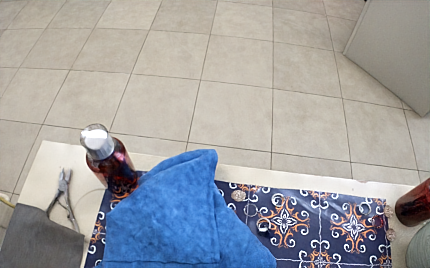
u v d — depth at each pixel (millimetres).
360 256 378
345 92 1549
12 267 360
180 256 339
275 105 1491
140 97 1508
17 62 1665
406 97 1496
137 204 357
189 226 356
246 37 1759
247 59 1657
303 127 1425
